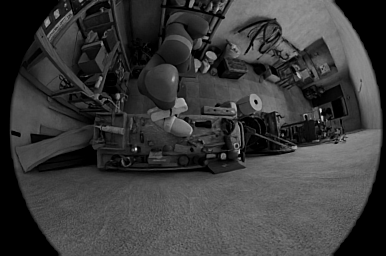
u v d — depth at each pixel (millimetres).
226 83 2285
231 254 114
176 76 370
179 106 548
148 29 1527
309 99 3750
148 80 344
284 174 516
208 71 2218
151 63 397
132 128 855
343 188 105
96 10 432
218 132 1074
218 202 359
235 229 193
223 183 583
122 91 1483
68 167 546
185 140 976
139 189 490
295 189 300
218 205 334
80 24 398
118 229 163
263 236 139
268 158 1199
